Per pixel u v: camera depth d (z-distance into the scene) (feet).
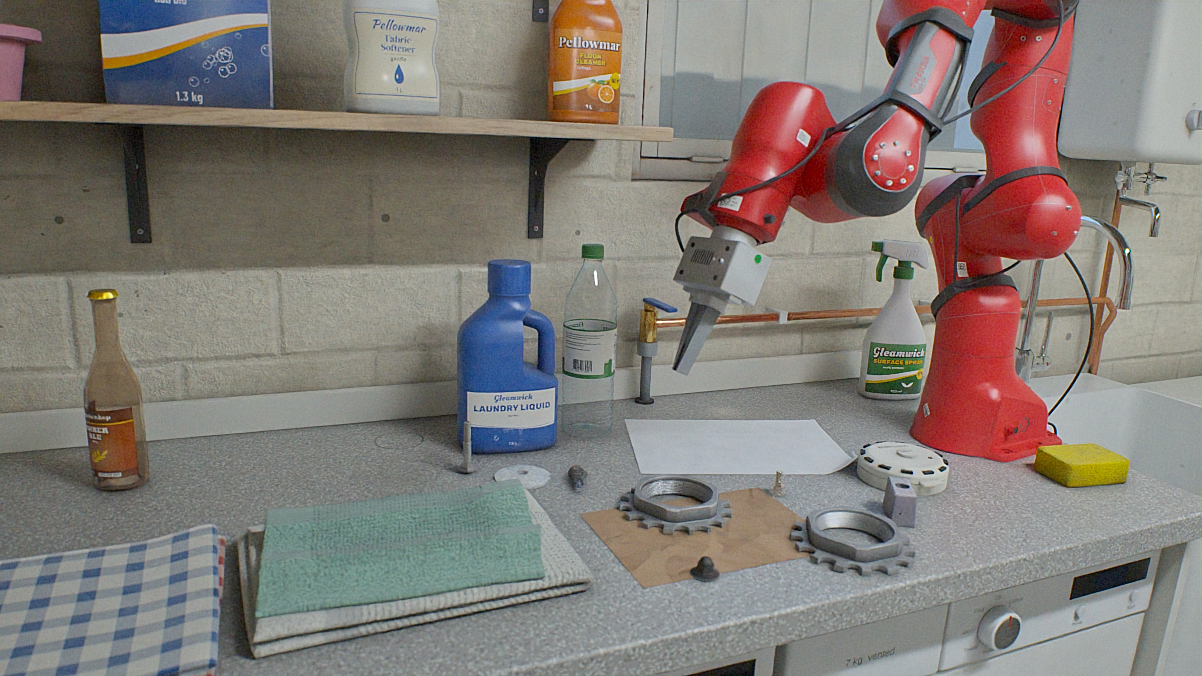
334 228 3.695
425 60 3.171
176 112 2.665
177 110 2.665
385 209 3.763
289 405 3.745
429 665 2.128
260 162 3.514
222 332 3.611
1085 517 3.161
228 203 3.502
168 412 3.549
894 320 4.497
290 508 2.566
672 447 3.735
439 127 3.004
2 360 3.300
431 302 3.946
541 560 2.500
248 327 3.649
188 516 2.878
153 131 3.329
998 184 3.481
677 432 3.925
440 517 2.721
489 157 3.894
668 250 4.376
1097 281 5.761
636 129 3.304
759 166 2.968
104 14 2.745
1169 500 3.346
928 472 3.292
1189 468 5.202
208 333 3.589
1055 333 5.710
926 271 5.111
